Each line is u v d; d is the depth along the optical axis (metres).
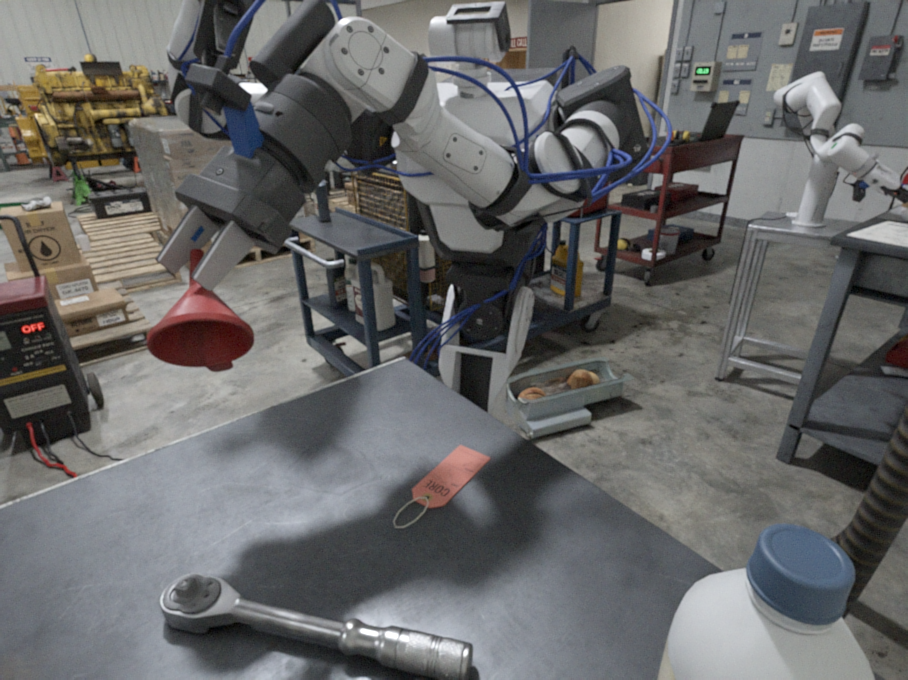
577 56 0.894
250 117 0.456
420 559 0.481
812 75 2.045
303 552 0.491
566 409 2.305
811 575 0.202
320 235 2.226
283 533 0.512
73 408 2.294
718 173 5.142
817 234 2.143
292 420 0.681
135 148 6.949
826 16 4.055
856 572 1.036
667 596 0.442
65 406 2.272
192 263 0.480
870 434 1.940
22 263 3.099
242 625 0.427
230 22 0.639
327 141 0.496
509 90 0.881
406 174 0.909
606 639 0.410
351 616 0.432
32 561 0.490
